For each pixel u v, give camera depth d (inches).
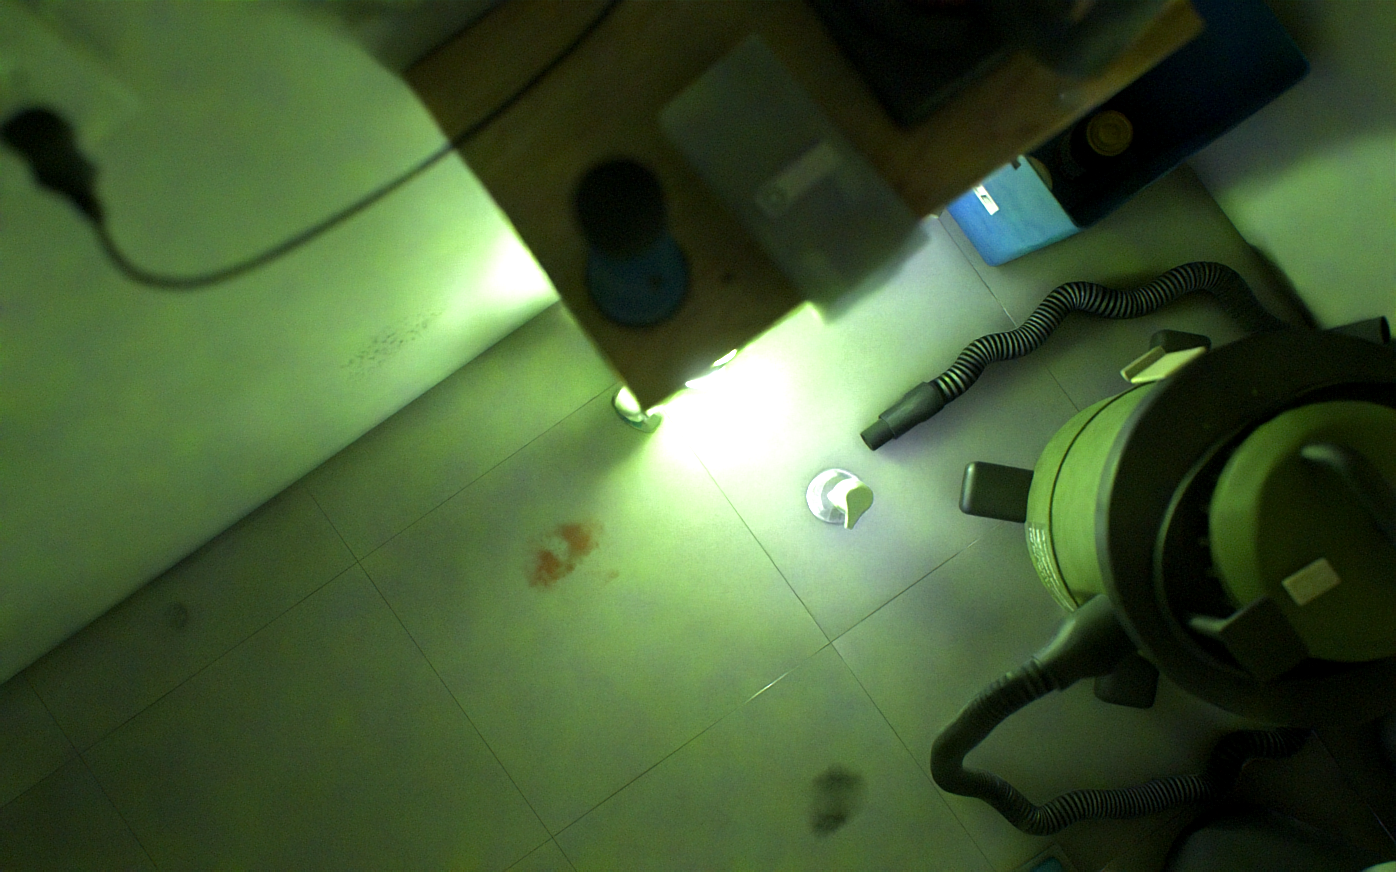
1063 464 47.38
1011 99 25.16
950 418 55.63
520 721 55.10
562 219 25.07
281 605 55.34
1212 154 53.83
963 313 55.83
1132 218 56.00
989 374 55.71
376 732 55.10
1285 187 50.57
